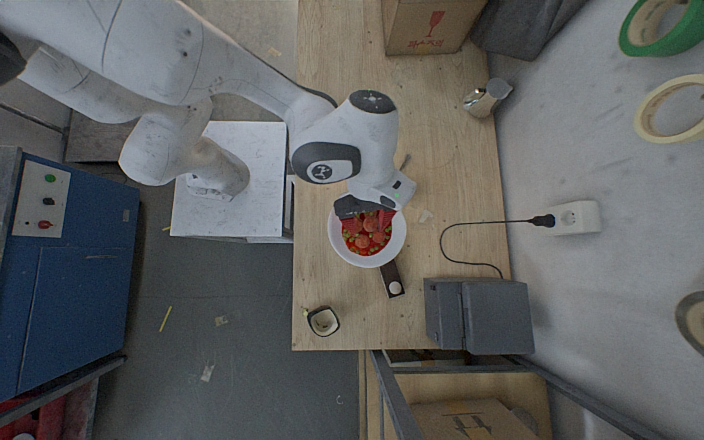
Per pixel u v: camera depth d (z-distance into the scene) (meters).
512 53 0.718
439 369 0.706
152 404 1.494
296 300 0.804
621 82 0.515
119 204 1.416
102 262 1.308
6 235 0.922
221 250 1.633
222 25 1.883
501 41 0.724
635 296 0.494
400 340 0.790
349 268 0.821
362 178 0.430
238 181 0.847
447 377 0.682
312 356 1.543
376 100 0.356
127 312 1.570
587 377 0.589
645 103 0.423
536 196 0.735
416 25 0.816
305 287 0.811
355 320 0.797
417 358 0.897
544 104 0.705
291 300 1.591
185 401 1.498
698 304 0.365
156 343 1.545
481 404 0.649
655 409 0.464
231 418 1.487
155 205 1.673
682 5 0.424
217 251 1.632
